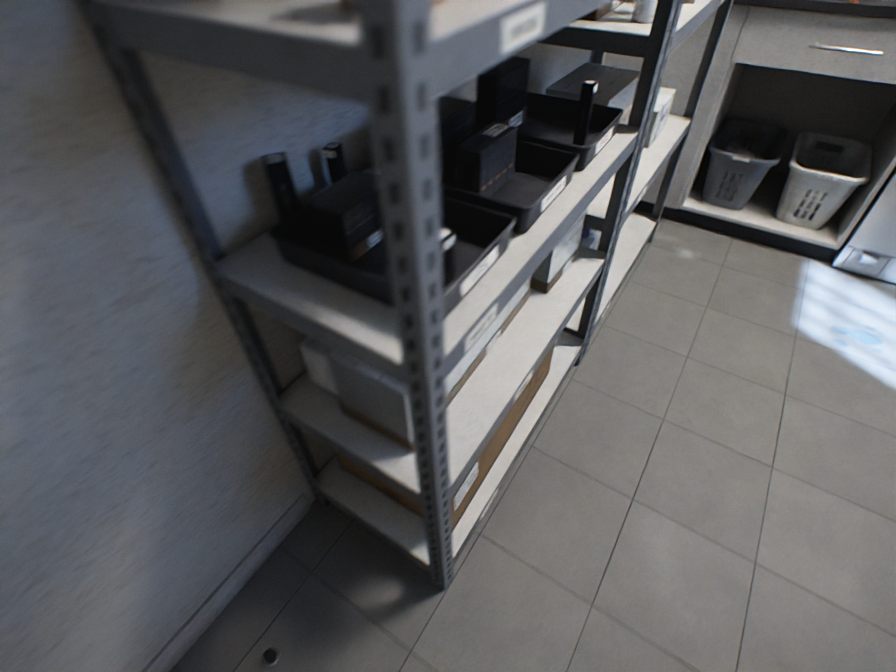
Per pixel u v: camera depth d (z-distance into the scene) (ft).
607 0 1.968
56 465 2.139
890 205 5.635
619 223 4.139
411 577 3.746
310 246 2.477
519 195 2.810
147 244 2.115
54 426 2.068
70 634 2.545
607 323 5.741
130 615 2.862
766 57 5.443
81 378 2.089
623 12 3.687
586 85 2.955
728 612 3.530
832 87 6.727
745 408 4.823
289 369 3.261
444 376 1.970
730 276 6.332
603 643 3.406
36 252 1.775
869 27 4.855
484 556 3.848
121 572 2.681
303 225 2.453
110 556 2.576
